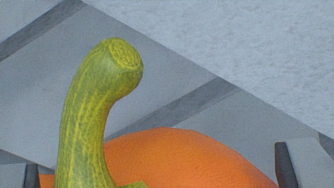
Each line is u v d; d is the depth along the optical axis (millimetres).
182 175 179
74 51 1103
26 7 1207
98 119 168
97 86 161
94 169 171
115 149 196
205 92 796
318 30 382
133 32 1042
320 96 423
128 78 160
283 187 166
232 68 400
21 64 1169
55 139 1069
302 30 381
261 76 407
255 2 364
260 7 366
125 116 1001
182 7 363
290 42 387
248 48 389
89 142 169
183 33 377
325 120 441
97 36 1084
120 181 189
